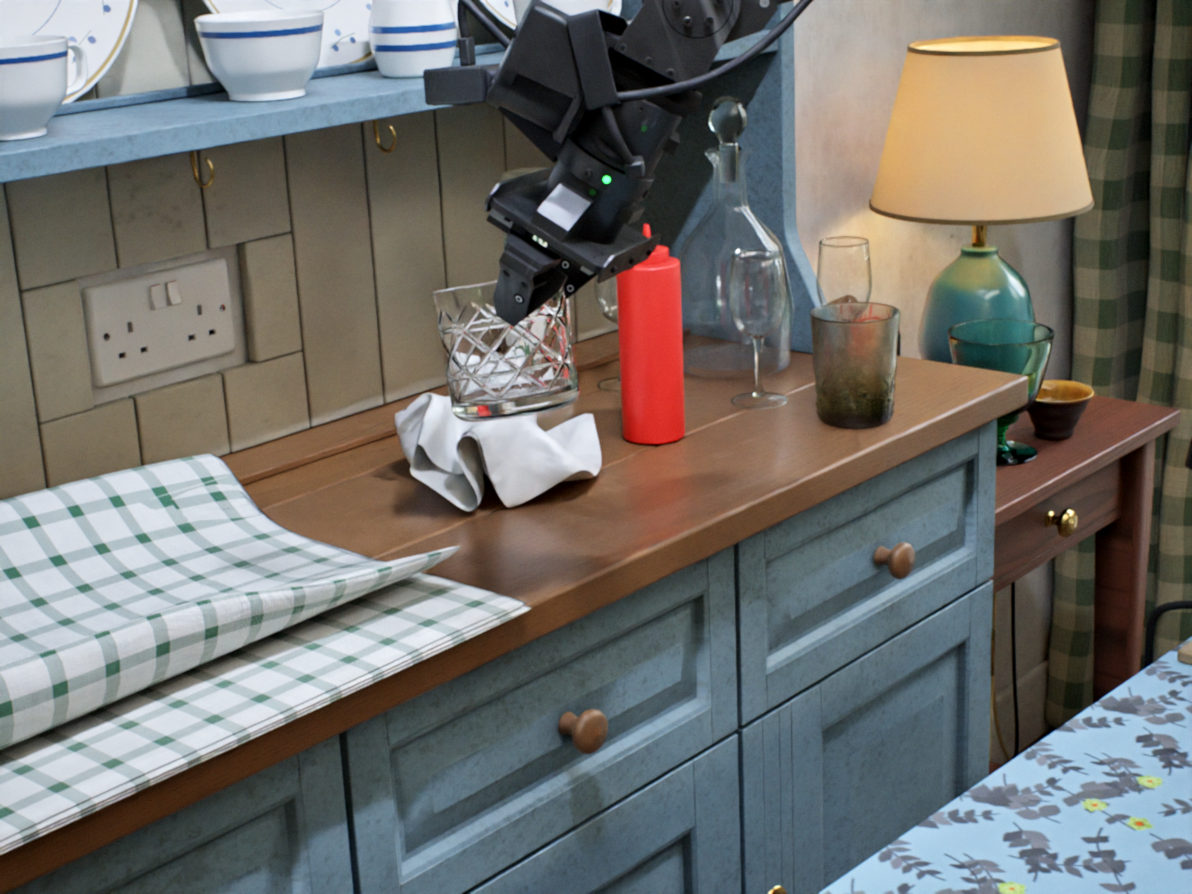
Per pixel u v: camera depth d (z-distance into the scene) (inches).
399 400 70.65
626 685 56.04
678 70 44.37
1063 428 87.38
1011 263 106.53
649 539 54.94
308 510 58.81
